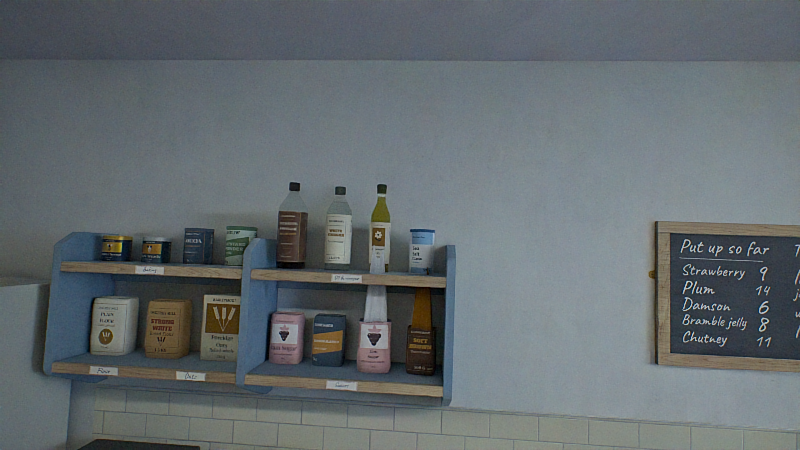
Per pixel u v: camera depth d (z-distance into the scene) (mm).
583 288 1319
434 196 1373
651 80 1346
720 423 1264
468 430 1308
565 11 1094
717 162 1314
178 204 1435
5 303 1147
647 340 1295
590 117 1352
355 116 1410
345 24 1198
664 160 1326
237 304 1283
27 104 1502
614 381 1294
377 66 1416
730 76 1328
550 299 1324
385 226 1262
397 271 1365
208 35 1290
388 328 1224
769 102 1315
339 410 1341
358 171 1397
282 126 1426
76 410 1414
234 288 1402
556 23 1152
